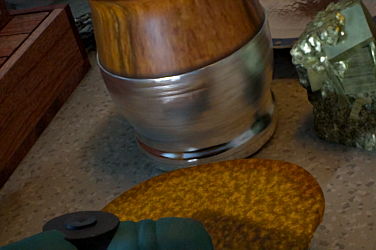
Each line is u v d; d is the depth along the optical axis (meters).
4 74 0.396
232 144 0.350
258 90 0.343
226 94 0.330
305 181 0.281
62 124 0.430
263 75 0.342
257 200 0.285
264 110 0.359
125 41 0.322
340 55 0.318
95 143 0.404
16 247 0.109
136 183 0.365
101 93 0.448
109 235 0.115
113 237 0.116
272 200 0.282
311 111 0.376
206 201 0.297
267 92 0.355
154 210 0.306
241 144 0.351
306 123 0.369
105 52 0.336
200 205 0.296
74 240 0.113
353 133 0.341
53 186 0.381
